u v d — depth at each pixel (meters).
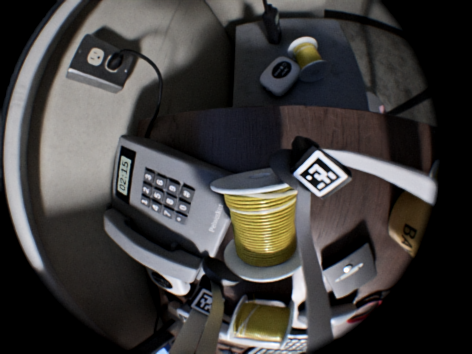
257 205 0.088
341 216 0.118
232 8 0.495
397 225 0.057
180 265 0.143
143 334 0.168
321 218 0.130
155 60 0.313
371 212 0.097
